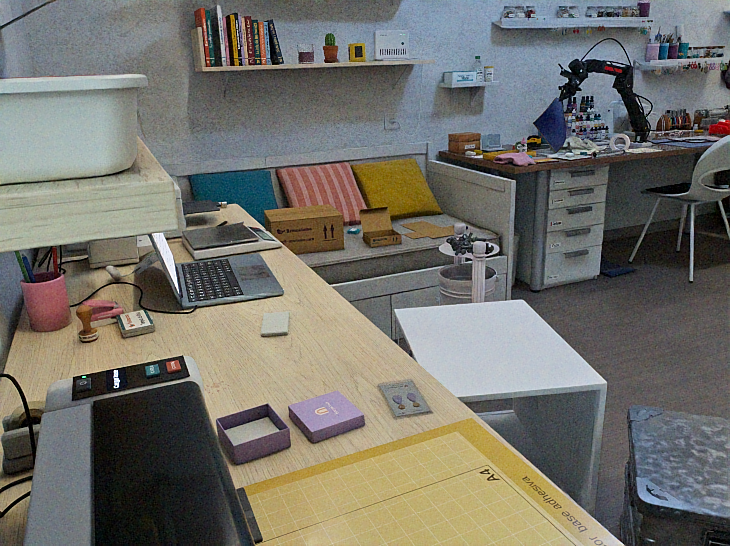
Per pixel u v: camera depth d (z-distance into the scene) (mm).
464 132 3604
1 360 1131
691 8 4110
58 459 574
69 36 2776
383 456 788
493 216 3064
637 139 3545
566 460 1817
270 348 1108
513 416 2227
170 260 1434
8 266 1356
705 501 1290
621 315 3106
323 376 1001
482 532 656
